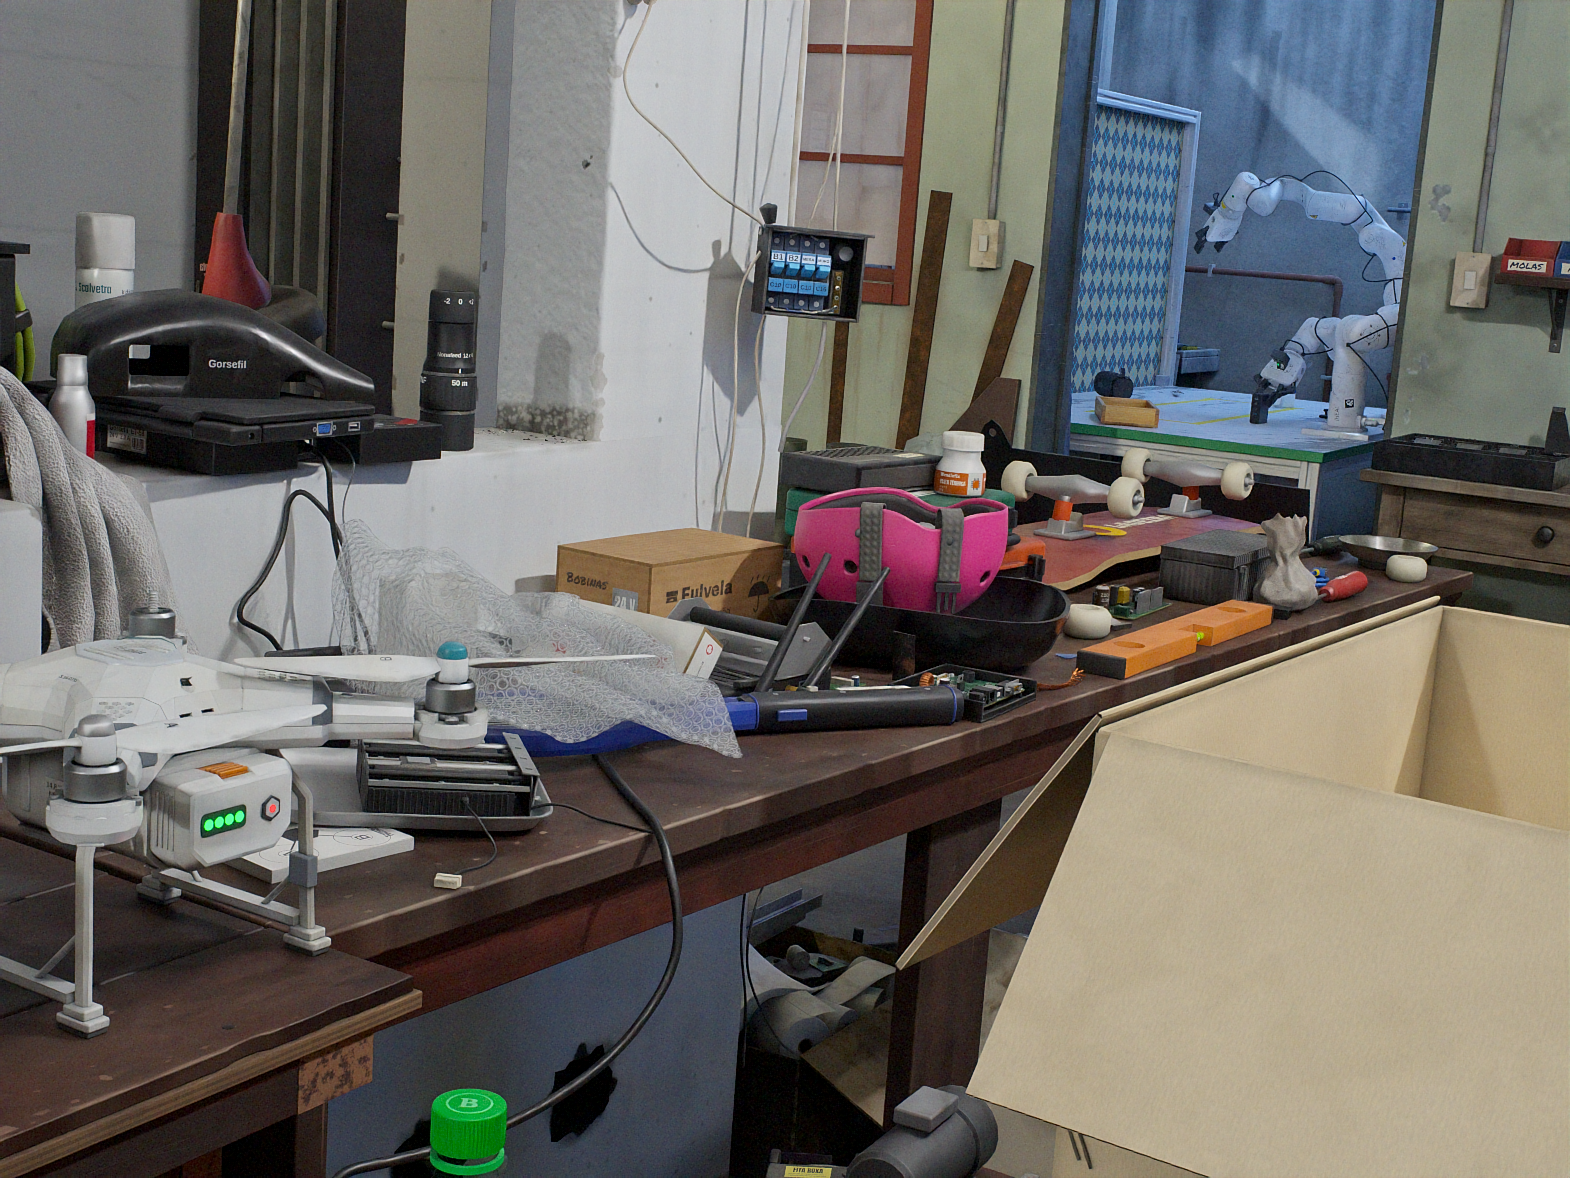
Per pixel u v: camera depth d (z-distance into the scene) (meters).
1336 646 1.093
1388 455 4.249
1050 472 3.355
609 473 2.208
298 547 1.832
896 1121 1.484
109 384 1.731
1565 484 4.218
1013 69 5.007
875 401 5.315
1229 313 7.672
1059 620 2.038
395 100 4.517
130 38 2.280
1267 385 5.887
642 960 2.408
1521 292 4.429
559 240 2.176
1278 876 0.798
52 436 1.566
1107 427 5.422
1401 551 2.889
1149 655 2.135
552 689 1.791
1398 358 4.587
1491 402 4.488
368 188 4.488
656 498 2.290
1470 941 0.754
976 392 5.148
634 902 1.499
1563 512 4.108
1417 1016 0.747
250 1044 1.060
